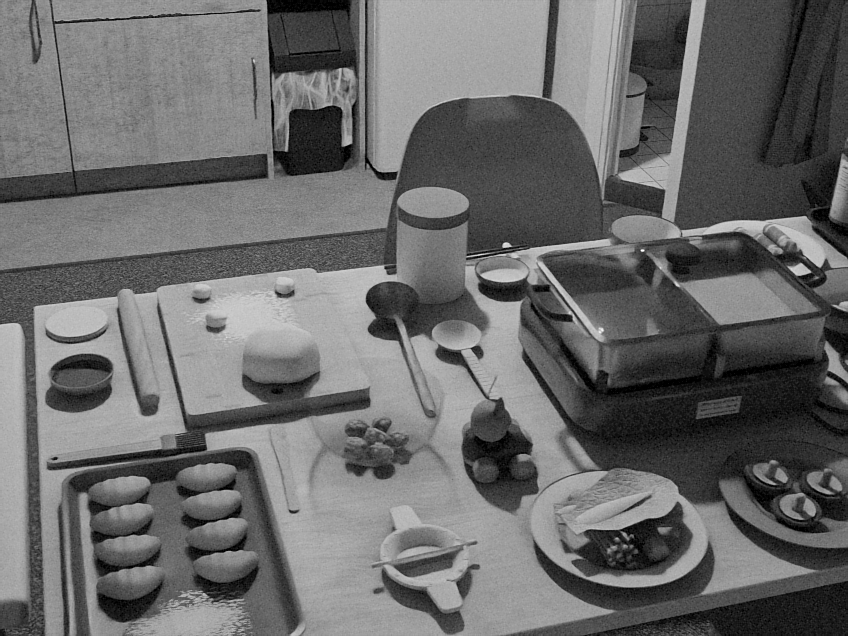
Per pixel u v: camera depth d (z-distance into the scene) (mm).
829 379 1669
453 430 1546
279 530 1343
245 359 1584
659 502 1359
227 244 3551
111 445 1500
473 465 1453
